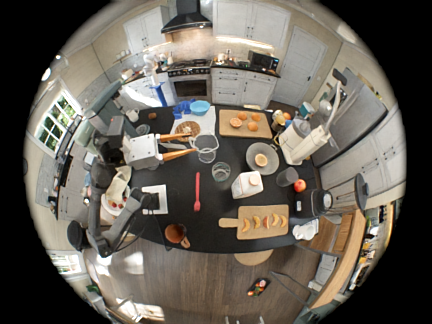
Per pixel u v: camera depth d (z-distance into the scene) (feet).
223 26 2.440
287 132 1.848
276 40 2.611
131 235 1.965
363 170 1.606
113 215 1.447
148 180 1.808
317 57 2.731
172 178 1.837
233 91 5.717
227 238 1.431
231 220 1.506
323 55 2.262
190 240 1.407
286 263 2.992
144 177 1.829
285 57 3.924
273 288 2.322
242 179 1.136
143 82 4.768
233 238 1.429
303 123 1.512
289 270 2.744
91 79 2.910
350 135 2.183
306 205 1.282
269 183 1.802
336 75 0.463
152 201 1.434
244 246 1.361
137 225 1.438
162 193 1.685
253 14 1.466
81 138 1.068
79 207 2.660
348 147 2.565
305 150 1.472
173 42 3.681
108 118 1.059
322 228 2.367
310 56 2.984
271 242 1.357
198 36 3.487
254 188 1.068
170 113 2.543
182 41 3.717
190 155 2.026
